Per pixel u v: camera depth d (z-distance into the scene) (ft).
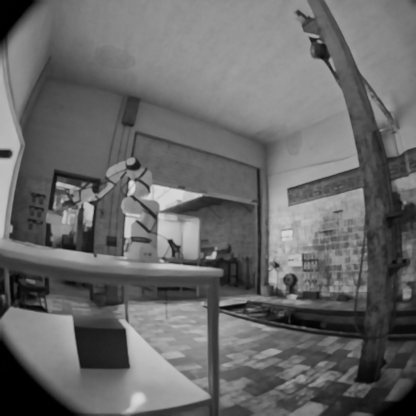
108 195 12.417
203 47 10.581
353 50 9.786
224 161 18.739
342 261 13.744
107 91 13.357
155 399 2.357
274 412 2.842
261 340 7.244
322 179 16.102
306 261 15.938
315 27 6.104
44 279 9.599
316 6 6.082
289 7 7.909
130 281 2.510
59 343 3.379
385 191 4.347
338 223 14.549
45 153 10.407
